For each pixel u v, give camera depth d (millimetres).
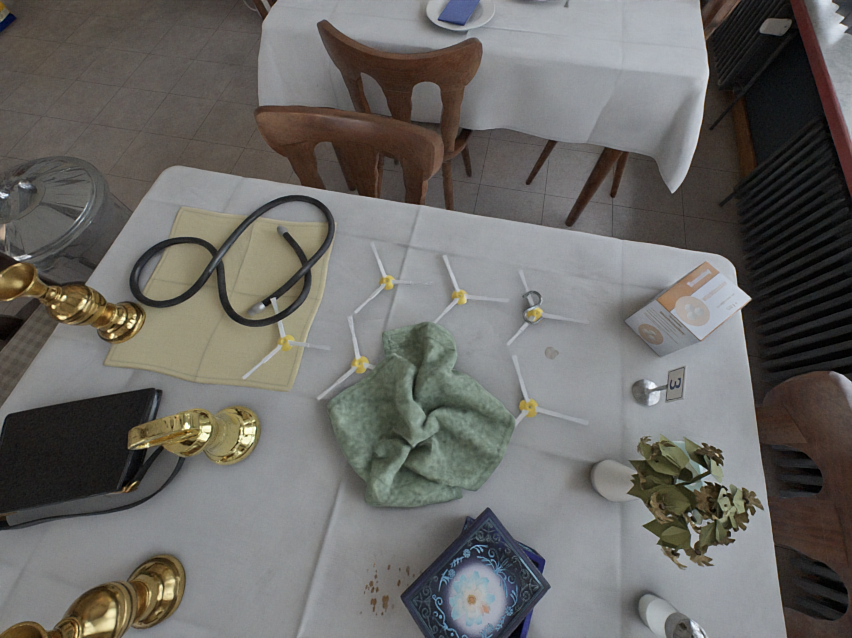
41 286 497
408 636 452
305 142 827
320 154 1813
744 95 1791
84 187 1098
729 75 1642
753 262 1282
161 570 473
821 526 515
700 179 1677
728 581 466
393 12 1006
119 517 516
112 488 501
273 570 485
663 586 466
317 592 473
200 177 776
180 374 598
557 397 566
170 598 463
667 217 1596
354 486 523
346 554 489
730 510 326
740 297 519
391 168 1761
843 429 497
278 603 470
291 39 1006
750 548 479
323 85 1108
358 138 810
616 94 940
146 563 481
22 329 941
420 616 411
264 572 484
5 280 487
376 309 637
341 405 548
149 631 462
